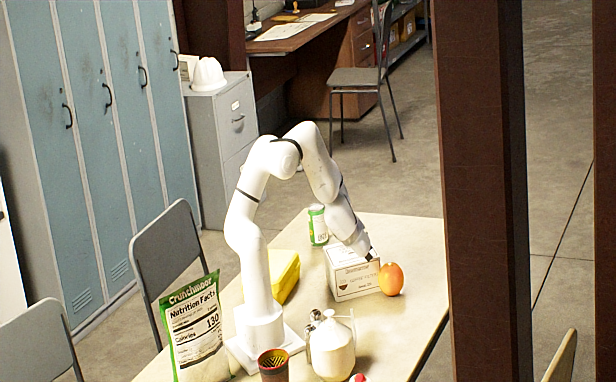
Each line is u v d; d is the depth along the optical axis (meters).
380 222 2.904
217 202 5.132
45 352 2.487
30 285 4.187
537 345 3.577
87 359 4.065
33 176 3.939
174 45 4.834
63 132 4.071
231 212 2.285
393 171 5.601
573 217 4.586
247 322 2.240
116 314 4.428
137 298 4.553
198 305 2.096
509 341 1.131
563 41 7.806
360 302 2.440
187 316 2.078
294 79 6.808
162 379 2.244
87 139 4.221
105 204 4.359
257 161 2.271
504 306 1.120
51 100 3.993
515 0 1.054
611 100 2.185
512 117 1.063
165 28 4.753
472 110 1.062
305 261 2.730
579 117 5.952
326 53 6.593
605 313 2.361
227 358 2.180
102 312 4.383
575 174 5.089
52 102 3.999
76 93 4.140
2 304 3.859
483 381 1.170
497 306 1.125
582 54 7.332
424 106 6.737
